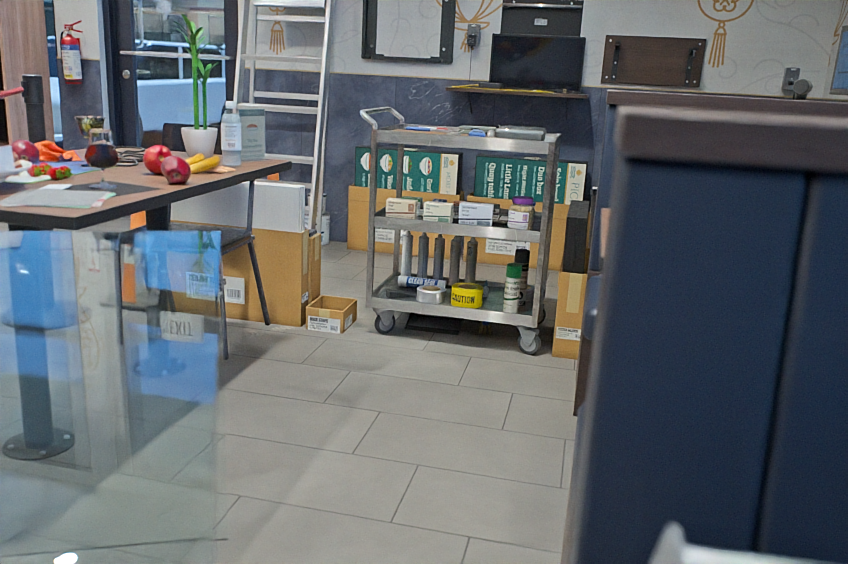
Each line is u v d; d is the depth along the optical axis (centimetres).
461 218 303.3
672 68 422.5
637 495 82.9
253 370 280.7
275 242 321.7
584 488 84.7
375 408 254.5
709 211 78.2
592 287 244.0
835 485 78.3
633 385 81.7
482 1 438.3
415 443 232.0
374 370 286.5
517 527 191.5
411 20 450.1
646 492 82.6
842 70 380.5
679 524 82.2
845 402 77.3
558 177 435.0
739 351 79.0
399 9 450.1
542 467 221.6
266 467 213.8
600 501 83.8
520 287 318.0
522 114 448.1
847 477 78.0
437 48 450.8
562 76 430.8
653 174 79.0
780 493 79.6
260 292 319.2
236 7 478.5
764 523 80.5
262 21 470.8
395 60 458.2
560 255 446.0
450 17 443.7
